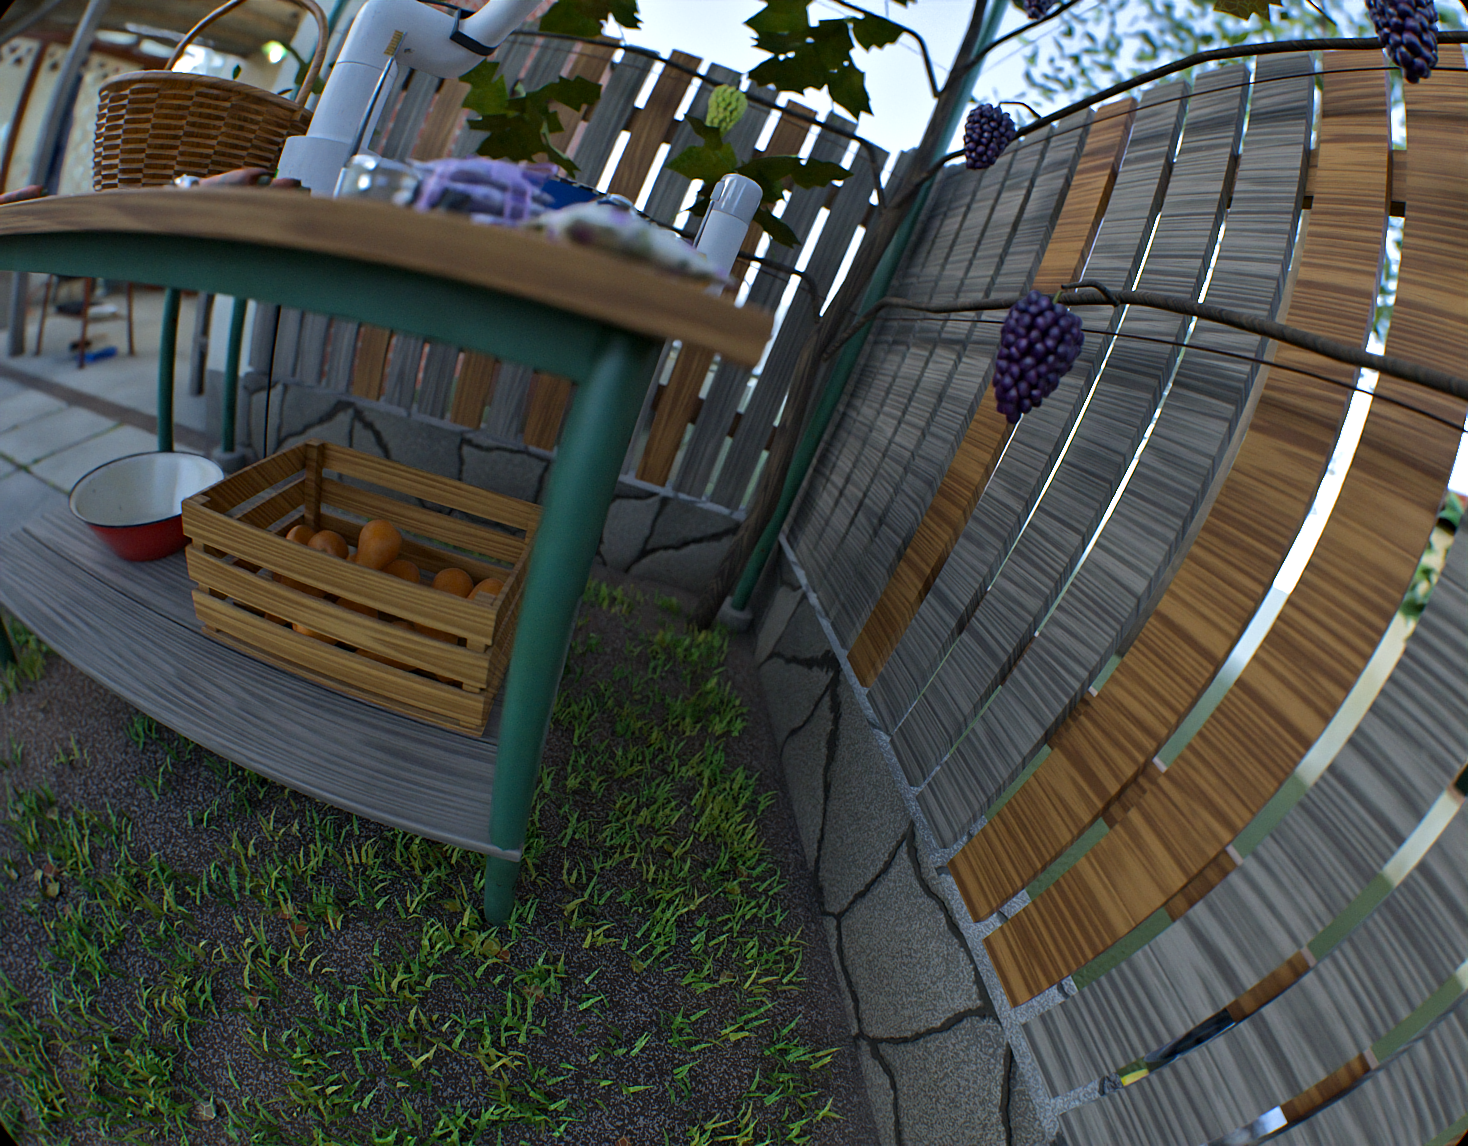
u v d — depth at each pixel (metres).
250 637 0.443
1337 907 0.135
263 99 0.242
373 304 0.224
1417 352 0.132
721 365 1.304
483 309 0.239
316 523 0.662
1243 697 0.279
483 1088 0.330
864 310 1.157
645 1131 0.348
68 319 1.234
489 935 0.509
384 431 1.238
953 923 0.487
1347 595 0.204
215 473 0.577
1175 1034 0.199
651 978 0.545
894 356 1.089
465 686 0.518
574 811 0.752
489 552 0.745
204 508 0.369
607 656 1.155
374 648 0.473
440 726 0.541
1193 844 0.276
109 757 0.342
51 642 0.250
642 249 0.212
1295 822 0.198
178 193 0.121
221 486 0.420
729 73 0.923
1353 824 0.151
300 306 0.213
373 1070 0.285
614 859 0.696
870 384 1.187
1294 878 0.180
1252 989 0.171
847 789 0.800
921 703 0.702
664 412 1.345
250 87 0.215
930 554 0.787
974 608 0.676
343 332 1.085
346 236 0.169
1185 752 0.317
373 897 0.471
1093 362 0.526
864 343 1.204
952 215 0.953
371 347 1.124
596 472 0.288
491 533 0.732
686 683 1.184
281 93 0.415
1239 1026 0.155
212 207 0.135
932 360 0.923
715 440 1.399
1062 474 0.552
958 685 0.640
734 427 1.408
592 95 0.722
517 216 0.287
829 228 1.157
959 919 0.485
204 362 1.289
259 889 0.382
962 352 0.841
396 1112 0.256
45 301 0.717
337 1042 0.280
